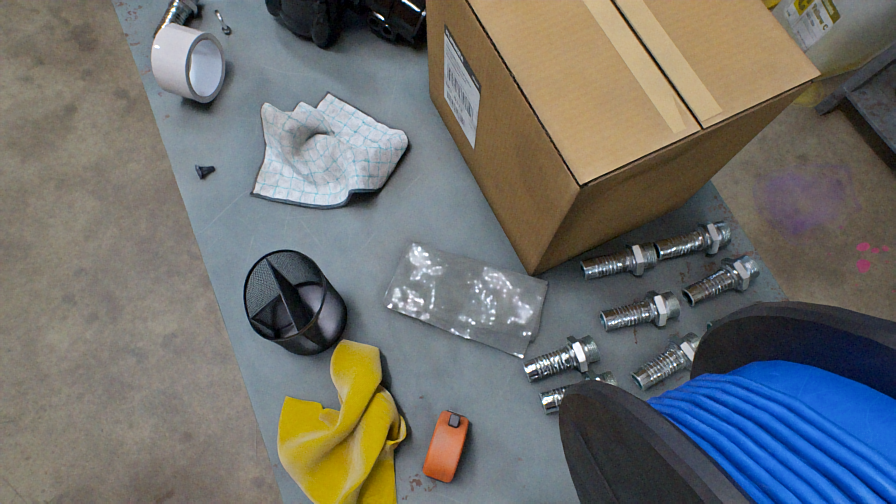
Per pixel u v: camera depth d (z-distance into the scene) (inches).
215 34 32.38
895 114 64.68
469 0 19.66
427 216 29.08
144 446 57.86
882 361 7.49
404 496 25.03
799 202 66.38
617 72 18.76
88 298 62.49
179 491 56.59
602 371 26.73
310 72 31.66
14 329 61.45
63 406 59.05
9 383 59.77
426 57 32.00
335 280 28.01
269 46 32.16
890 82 65.87
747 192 66.74
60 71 71.12
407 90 31.35
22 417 58.76
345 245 28.58
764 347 9.63
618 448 8.43
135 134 68.66
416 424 25.95
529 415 26.10
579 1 19.61
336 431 23.46
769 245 64.76
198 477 56.98
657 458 7.01
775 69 18.80
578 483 12.48
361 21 32.71
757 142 68.74
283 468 25.36
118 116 69.38
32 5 73.72
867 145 68.57
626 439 7.88
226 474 57.08
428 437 25.78
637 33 19.26
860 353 7.74
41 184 66.56
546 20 19.38
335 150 28.26
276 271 24.31
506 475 25.31
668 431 6.97
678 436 6.86
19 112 69.31
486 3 19.59
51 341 61.06
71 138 68.41
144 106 69.83
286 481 25.20
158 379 59.88
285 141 27.86
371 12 30.38
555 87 18.59
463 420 24.45
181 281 63.13
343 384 24.46
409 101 31.14
